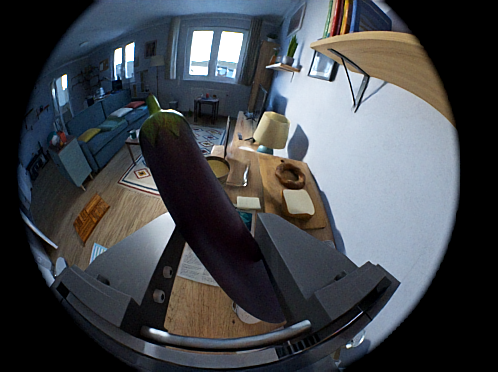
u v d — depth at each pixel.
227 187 0.467
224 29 1.795
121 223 0.987
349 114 0.372
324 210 0.456
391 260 0.118
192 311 0.176
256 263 0.073
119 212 1.061
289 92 1.072
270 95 1.912
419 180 0.097
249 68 2.330
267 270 0.065
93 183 1.165
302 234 0.068
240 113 2.281
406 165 0.143
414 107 0.090
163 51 2.022
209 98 2.669
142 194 1.312
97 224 0.848
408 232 0.100
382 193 0.217
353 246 0.270
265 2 0.846
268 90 2.075
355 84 0.312
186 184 0.059
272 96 1.763
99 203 0.996
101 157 1.297
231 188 0.466
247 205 0.410
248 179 0.513
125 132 1.759
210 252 0.064
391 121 0.185
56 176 0.845
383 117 0.214
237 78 2.624
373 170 0.262
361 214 0.280
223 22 1.635
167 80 2.574
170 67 2.212
